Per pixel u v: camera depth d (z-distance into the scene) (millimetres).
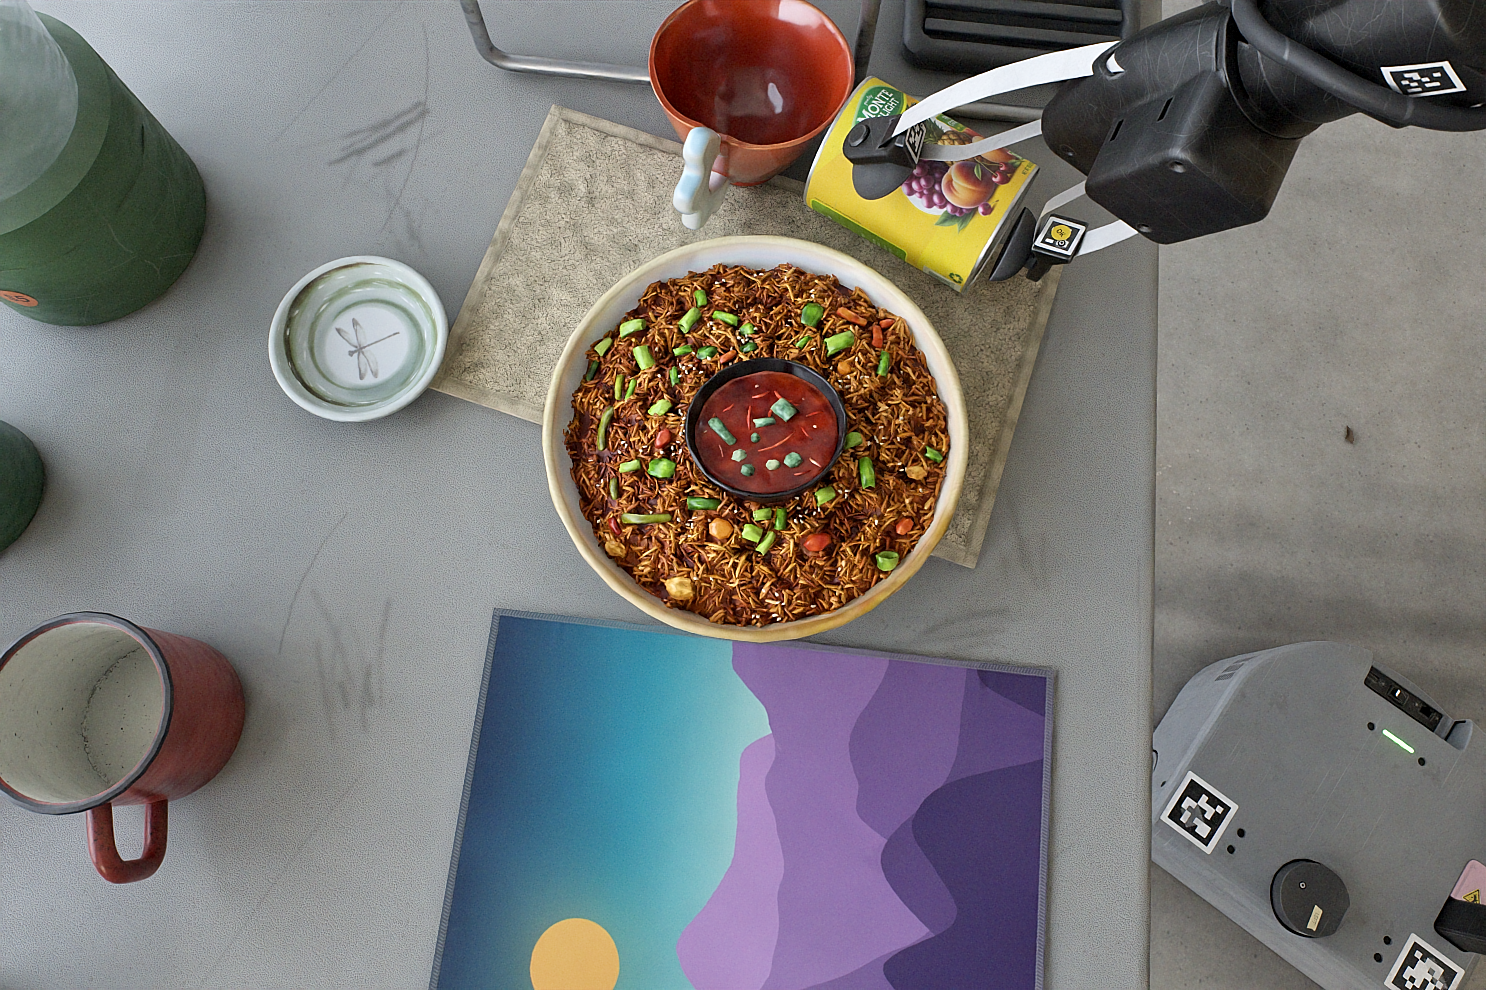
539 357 585
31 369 586
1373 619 1299
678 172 615
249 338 591
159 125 575
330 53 638
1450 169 1457
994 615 554
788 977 506
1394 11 269
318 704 541
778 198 611
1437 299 1407
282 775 532
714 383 510
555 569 559
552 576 558
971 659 548
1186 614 1299
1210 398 1370
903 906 515
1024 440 579
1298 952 1084
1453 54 267
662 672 543
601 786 528
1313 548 1321
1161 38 341
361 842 524
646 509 506
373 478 571
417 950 511
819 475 480
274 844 523
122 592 555
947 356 524
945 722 537
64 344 590
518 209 608
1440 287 1412
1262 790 1092
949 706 539
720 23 584
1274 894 1063
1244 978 1194
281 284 600
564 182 613
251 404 581
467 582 557
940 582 558
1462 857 1076
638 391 514
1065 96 389
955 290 597
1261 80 316
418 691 543
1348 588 1308
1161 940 1204
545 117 628
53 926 513
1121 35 623
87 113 507
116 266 555
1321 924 1045
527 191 611
